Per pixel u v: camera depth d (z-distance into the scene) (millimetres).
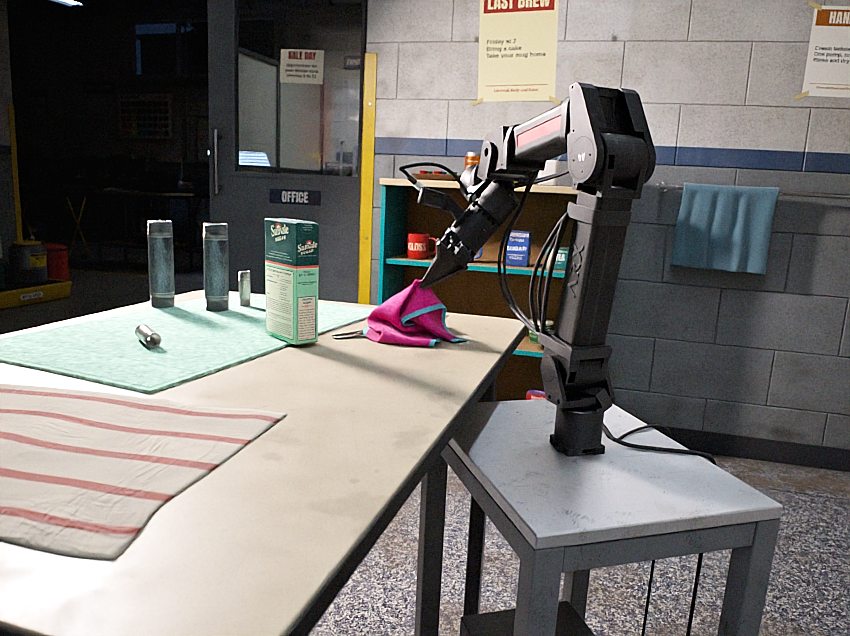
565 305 835
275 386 779
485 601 1611
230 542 440
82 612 360
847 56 2239
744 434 2575
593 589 1680
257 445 604
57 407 670
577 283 809
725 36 2334
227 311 1180
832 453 2492
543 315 859
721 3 2317
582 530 656
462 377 854
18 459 544
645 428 950
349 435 639
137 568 404
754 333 2495
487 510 771
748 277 2465
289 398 739
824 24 2240
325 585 403
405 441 631
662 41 2397
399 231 2694
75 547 419
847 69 2247
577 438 837
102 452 568
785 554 1881
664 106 2433
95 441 591
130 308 1188
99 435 605
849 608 1631
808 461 2522
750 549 732
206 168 9359
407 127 2710
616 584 1705
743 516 713
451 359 940
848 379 2435
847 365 2427
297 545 441
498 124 2609
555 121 840
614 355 2656
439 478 1013
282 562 420
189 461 559
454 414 714
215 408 690
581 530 656
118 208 9233
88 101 9686
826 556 1877
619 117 806
